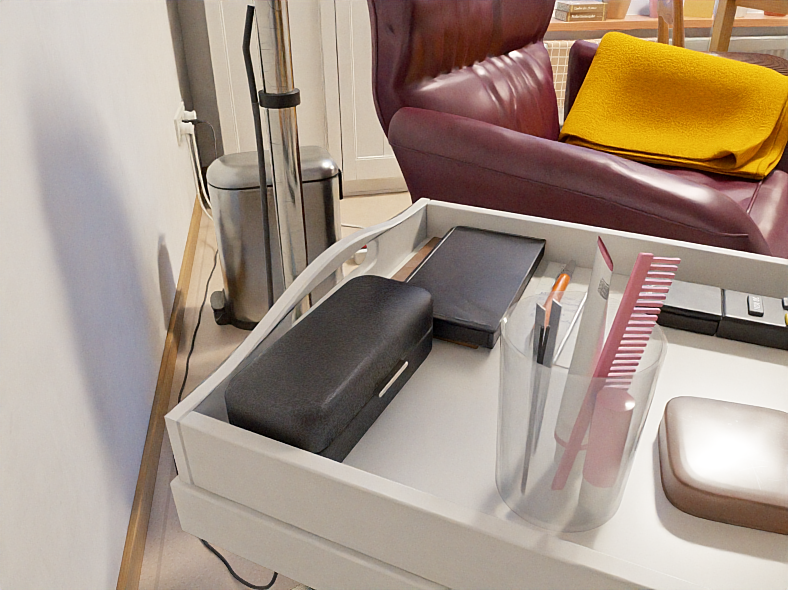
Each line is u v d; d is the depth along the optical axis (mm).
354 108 2191
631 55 1333
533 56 1339
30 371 693
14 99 720
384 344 376
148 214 1404
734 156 1175
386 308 409
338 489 304
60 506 735
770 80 1212
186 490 359
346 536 319
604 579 256
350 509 307
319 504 316
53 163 831
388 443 372
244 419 336
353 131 2226
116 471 970
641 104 1309
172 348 1450
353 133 2229
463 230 576
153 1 1725
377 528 305
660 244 521
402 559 308
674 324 469
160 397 1274
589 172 813
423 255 569
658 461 356
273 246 1500
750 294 478
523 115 1221
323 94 2149
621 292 521
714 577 291
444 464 357
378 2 949
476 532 276
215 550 1021
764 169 1118
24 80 755
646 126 1294
